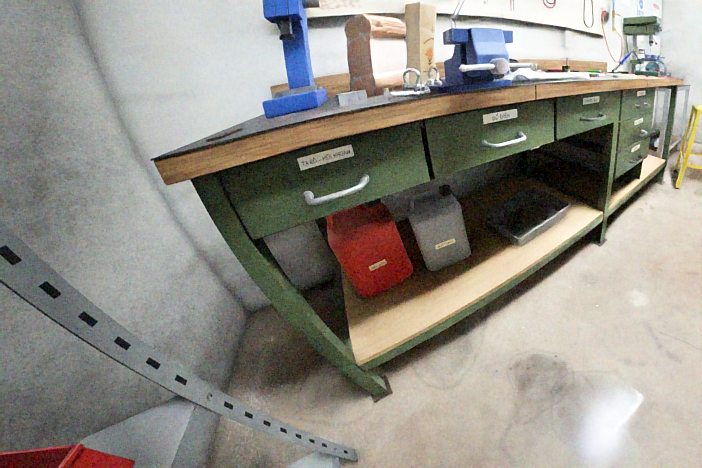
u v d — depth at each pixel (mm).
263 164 238
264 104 321
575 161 1261
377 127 354
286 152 264
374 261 610
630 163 1193
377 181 391
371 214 631
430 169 501
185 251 350
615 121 978
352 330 485
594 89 768
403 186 432
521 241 896
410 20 725
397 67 521
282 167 262
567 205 1099
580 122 794
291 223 282
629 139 1111
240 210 215
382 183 399
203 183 173
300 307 302
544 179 1483
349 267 551
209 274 419
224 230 199
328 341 343
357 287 581
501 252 880
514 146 618
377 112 348
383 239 629
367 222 600
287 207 275
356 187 333
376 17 444
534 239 956
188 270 339
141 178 253
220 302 418
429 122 442
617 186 1374
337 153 328
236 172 207
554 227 1032
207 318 339
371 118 343
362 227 583
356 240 559
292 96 364
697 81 2611
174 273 287
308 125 270
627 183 1405
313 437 220
